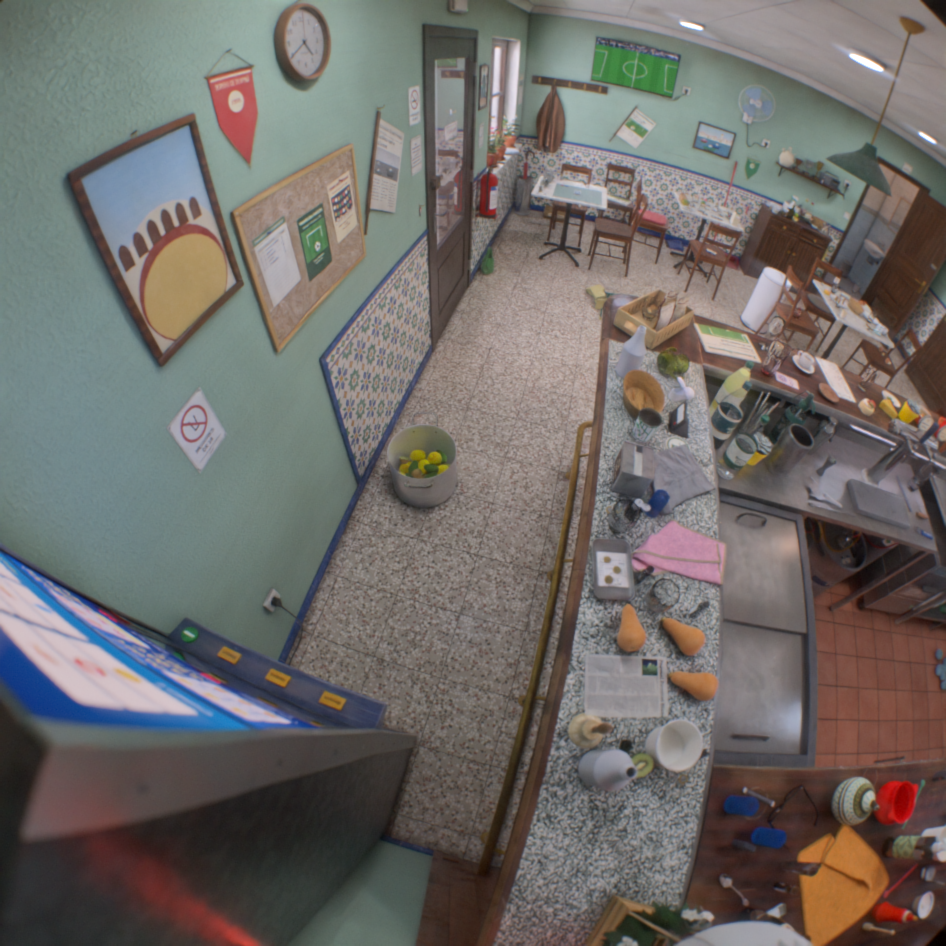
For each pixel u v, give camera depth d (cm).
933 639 175.5
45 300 51.5
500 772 160.7
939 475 148.4
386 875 99.0
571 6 253.7
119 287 66.4
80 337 61.9
